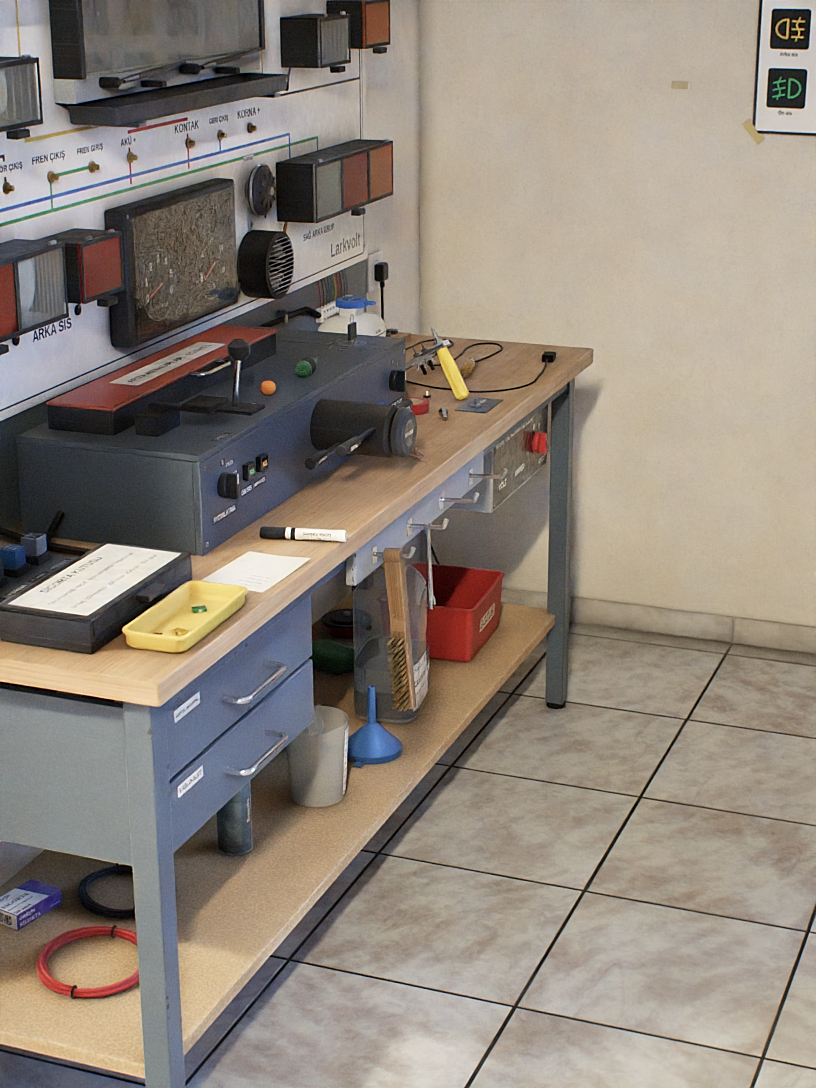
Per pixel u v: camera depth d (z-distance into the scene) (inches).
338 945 125.81
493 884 133.52
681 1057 113.39
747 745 155.30
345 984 121.26
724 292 166.76
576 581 180.64
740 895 131.84
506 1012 118.09
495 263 173.78
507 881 133.92
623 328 171.19
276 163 137.78
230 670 99.71
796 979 121.51
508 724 159.53
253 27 129.08
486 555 183.31
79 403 107.88
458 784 148.71
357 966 123.31
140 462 104.95
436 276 176.31
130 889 115.53
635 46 163.00
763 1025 116.56
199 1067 112.81
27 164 107.22
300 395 116.01
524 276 173.13
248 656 101.65
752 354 167.55
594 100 165.76
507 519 181.30
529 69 167.03
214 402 106.36
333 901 131.37
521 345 155.19
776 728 158.44
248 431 108.98
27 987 105.10
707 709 162.25
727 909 130.02
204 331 130.54
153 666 90.21
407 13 166.48
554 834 140.64
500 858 137.15
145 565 98.36
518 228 171.93
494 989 120.62
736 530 173.14
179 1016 97.27
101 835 95.88
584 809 144.49
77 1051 99.46
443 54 169.49
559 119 167.43
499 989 120.62
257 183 132.36
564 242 170.74
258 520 111.50
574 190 168.91
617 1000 119.31
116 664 90.47
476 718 160.73
